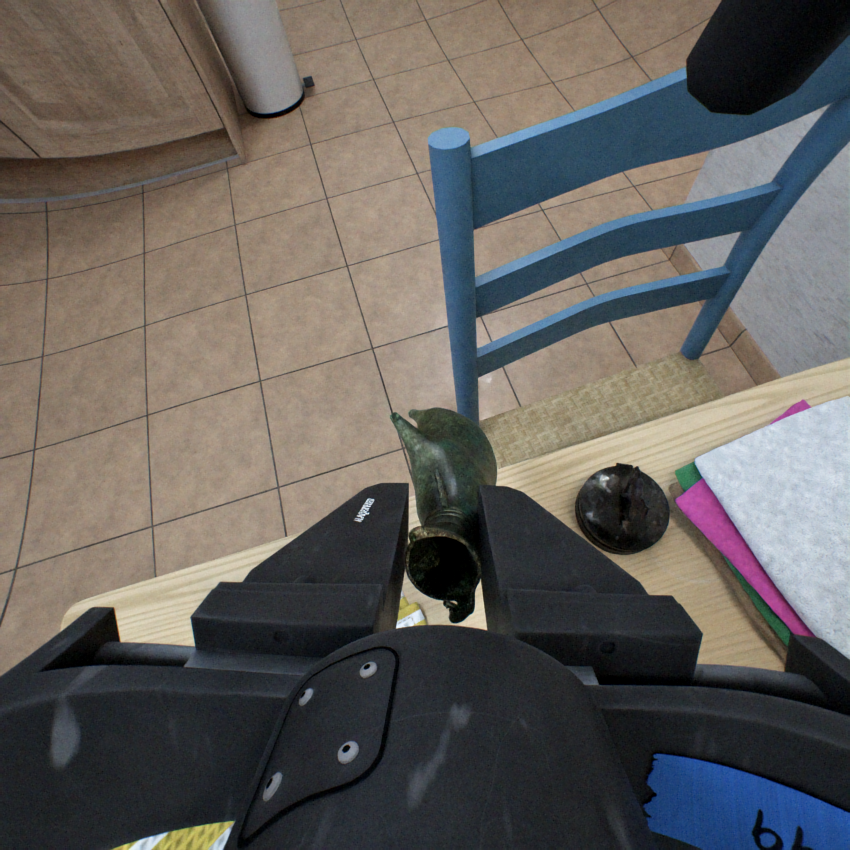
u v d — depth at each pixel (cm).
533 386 123.9
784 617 28.8
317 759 5.2
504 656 6.5
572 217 148.5
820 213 93.1
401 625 32.0
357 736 5.3
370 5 214.5
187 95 148.7
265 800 5.2
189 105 151.1
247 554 35.2
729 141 43.4
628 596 9.3
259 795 5.4
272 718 7.6
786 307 104.3
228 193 166.8
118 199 170.7
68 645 8.5
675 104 38.7
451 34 200.6
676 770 7.5
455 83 185.1
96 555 113.3
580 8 198.3
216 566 35.0
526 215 150.3
